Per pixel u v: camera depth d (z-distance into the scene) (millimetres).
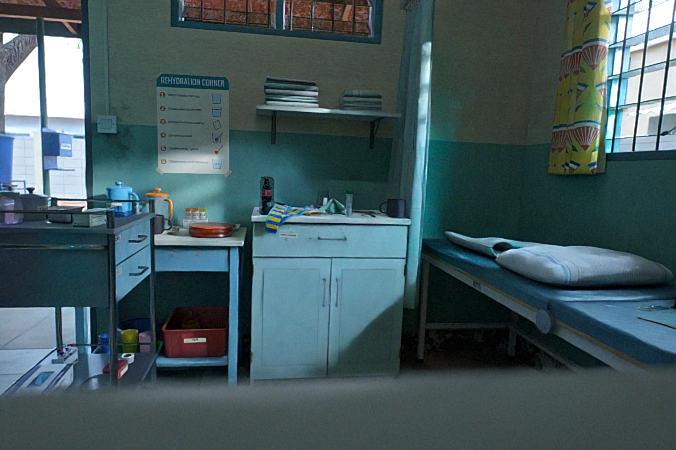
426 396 181
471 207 2571
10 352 2418
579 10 1962
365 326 2085
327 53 2340
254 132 2334
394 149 2452
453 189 2541
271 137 2345
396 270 2077
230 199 2359
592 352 1171
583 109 1913
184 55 2236
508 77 2507
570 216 2189
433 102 2460
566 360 2047
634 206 1810
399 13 2371
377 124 2428
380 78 2399
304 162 2394
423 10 1977
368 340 2096
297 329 2037
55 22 4402
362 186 2459
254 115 2324
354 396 176
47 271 1334
